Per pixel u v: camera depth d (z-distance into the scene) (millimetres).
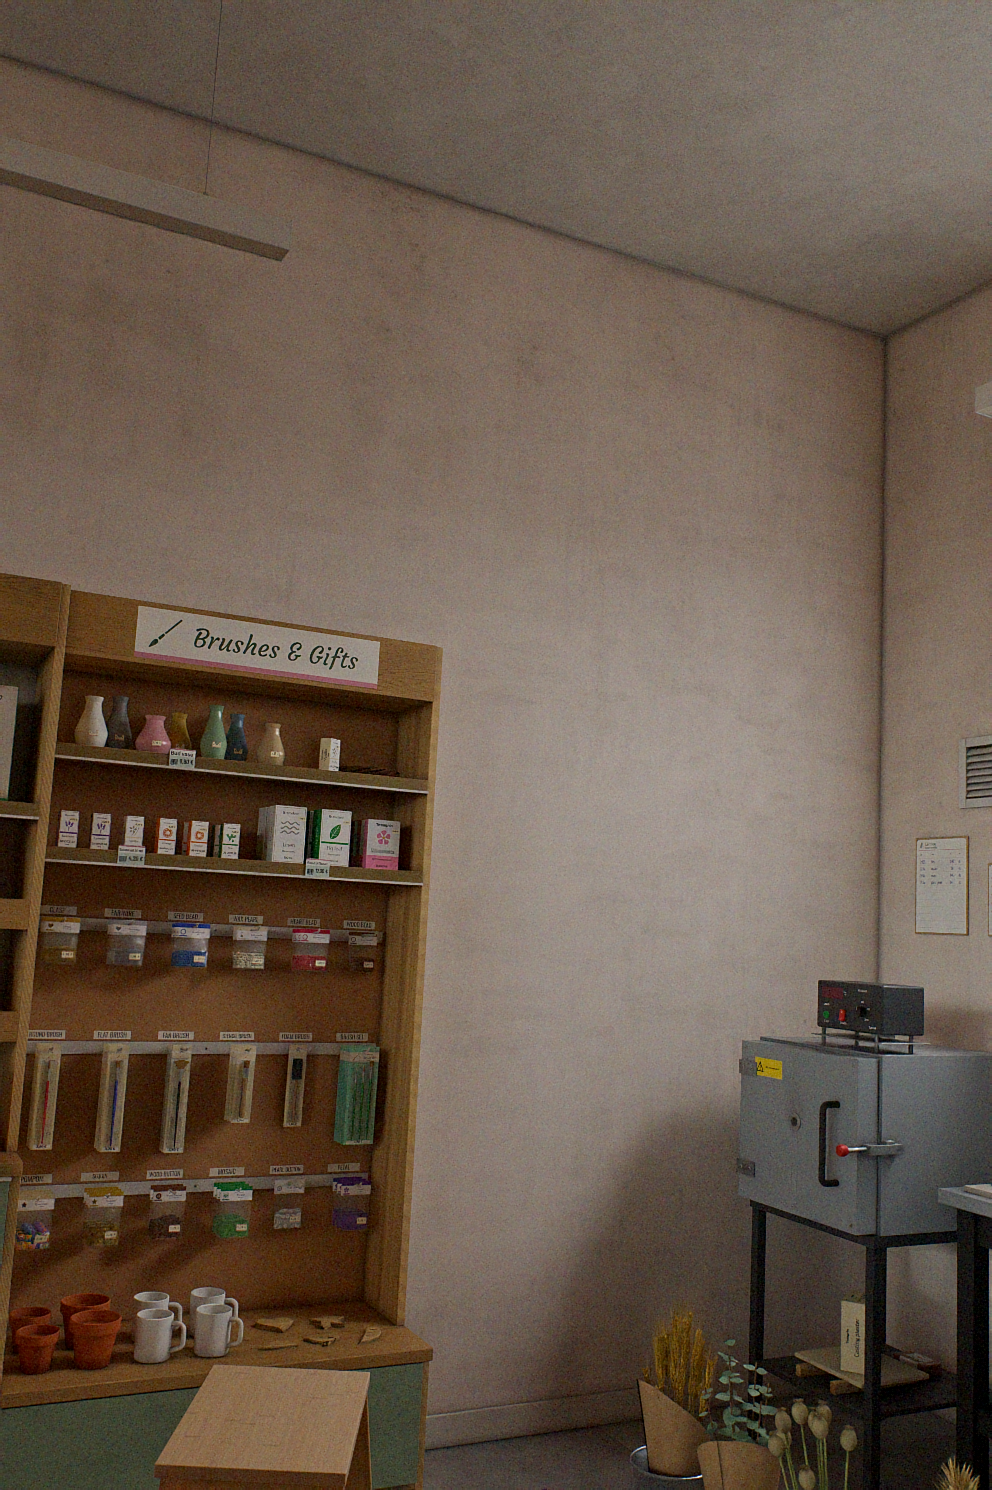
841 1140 3394
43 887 3180
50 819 3203
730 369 4307
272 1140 3373
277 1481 1862
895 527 4493
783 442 4380
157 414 3428
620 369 4108
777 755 4242
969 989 3990
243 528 3504
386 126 3550
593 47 3190
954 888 4080
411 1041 3334
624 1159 3844
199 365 3492
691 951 4019
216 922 3362
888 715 4428
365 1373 2278
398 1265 3262
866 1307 3328
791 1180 3551
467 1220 3603
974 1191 3228
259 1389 2176
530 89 3362
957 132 3449
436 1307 3538
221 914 3370
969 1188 3243
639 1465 2102
